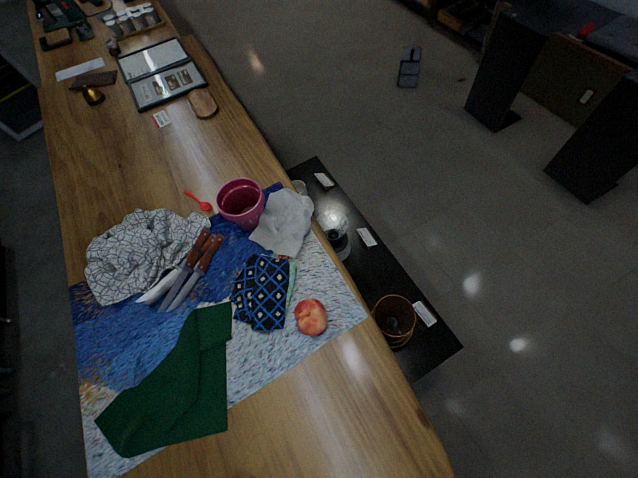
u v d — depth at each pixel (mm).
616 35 1982
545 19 1783
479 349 1611
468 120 2415
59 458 1526
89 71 1443
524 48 1832
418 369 972
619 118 1600
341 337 777
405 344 1011
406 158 2275
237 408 717
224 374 753
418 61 2454
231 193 914
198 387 736
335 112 2577
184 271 857
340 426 684
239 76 2927
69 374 1712
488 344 1619
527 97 2486
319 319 729
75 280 915
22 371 1741
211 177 1070
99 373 779
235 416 710
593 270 1768
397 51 2923
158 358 785
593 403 1466
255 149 1120
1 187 2442
